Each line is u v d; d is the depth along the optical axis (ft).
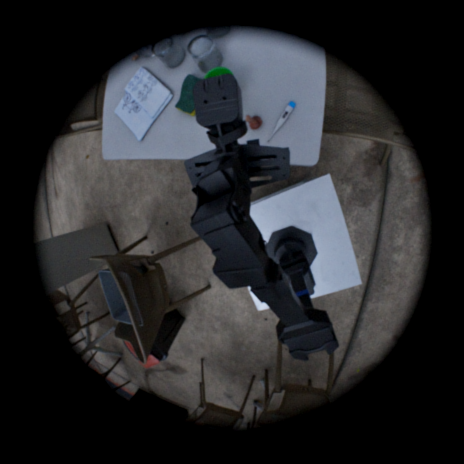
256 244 0.591
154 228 5.056
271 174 0.791
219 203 0.541
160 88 1.682
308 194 2.176
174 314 5.380
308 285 2.258
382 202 3.499
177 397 6.993
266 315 4.813
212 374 5.947
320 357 4.722
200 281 5.081
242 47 1.458
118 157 2.056
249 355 5.305
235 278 0.679
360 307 4.119
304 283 1.618
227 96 0.530
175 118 1.779
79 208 5.708
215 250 0.596
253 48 1.439
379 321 4.065
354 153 3.436
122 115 1.879
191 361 6.034
